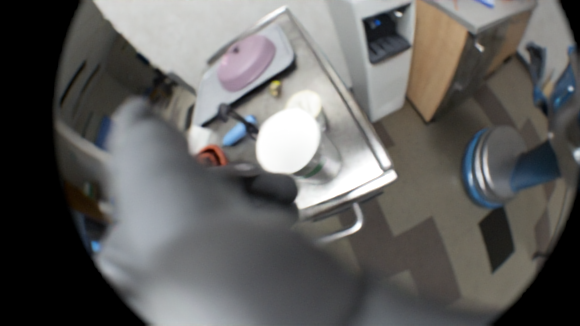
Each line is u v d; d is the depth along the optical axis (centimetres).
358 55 74.0
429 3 51.5
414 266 70.4
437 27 56.6
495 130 66.6
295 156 17.4
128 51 220.2
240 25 68.2
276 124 20.2
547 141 24.2
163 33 49.1
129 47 215.4
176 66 66.6
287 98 39.5
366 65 73.5
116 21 24.5
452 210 79.2
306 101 28.4
